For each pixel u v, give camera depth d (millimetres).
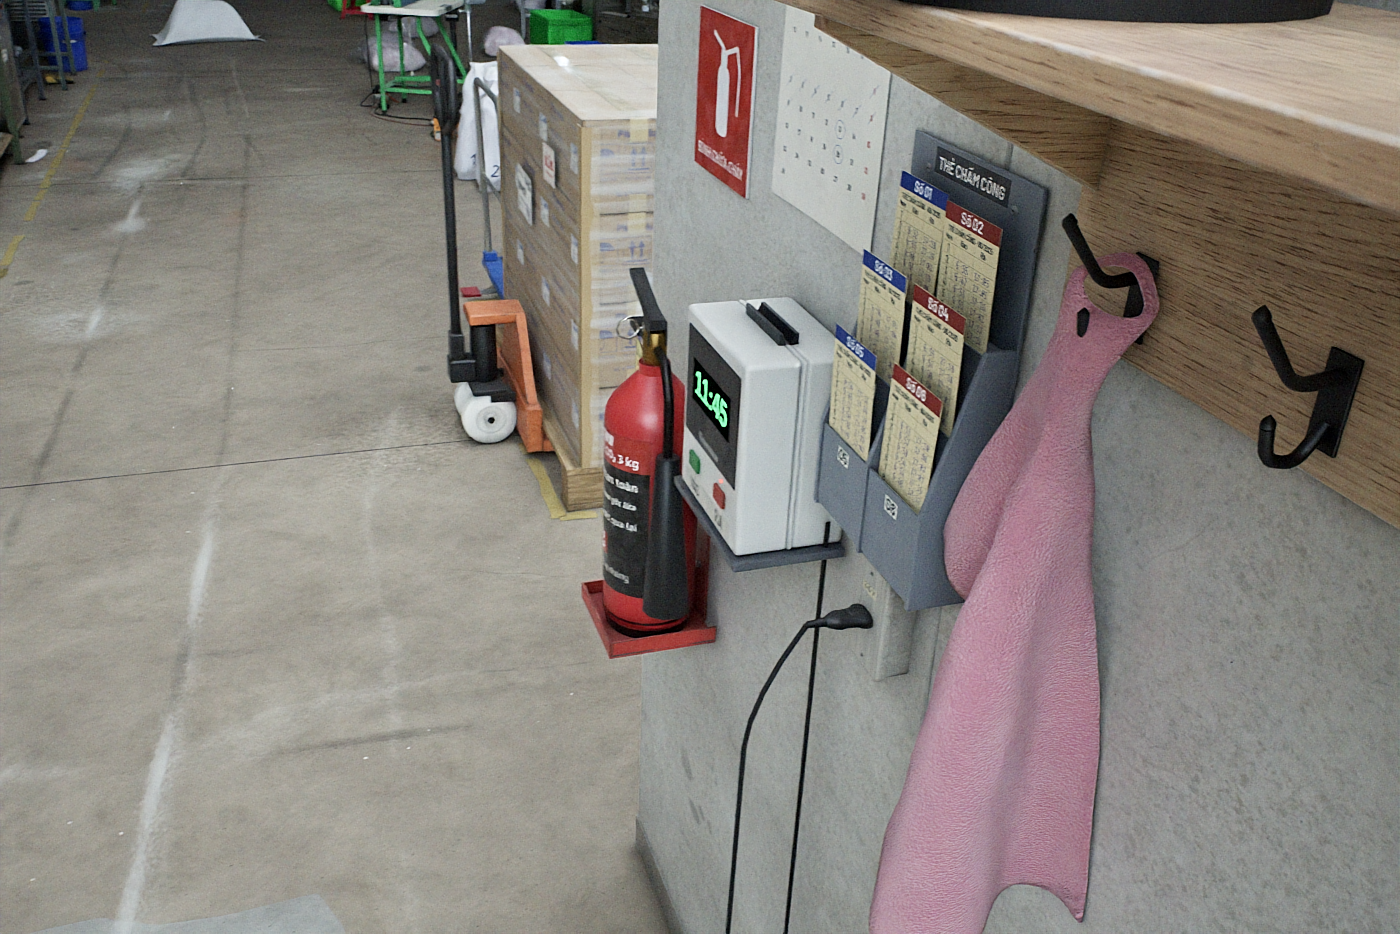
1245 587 776
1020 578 846
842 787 1436
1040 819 1000
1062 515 839
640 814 2435
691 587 1821
